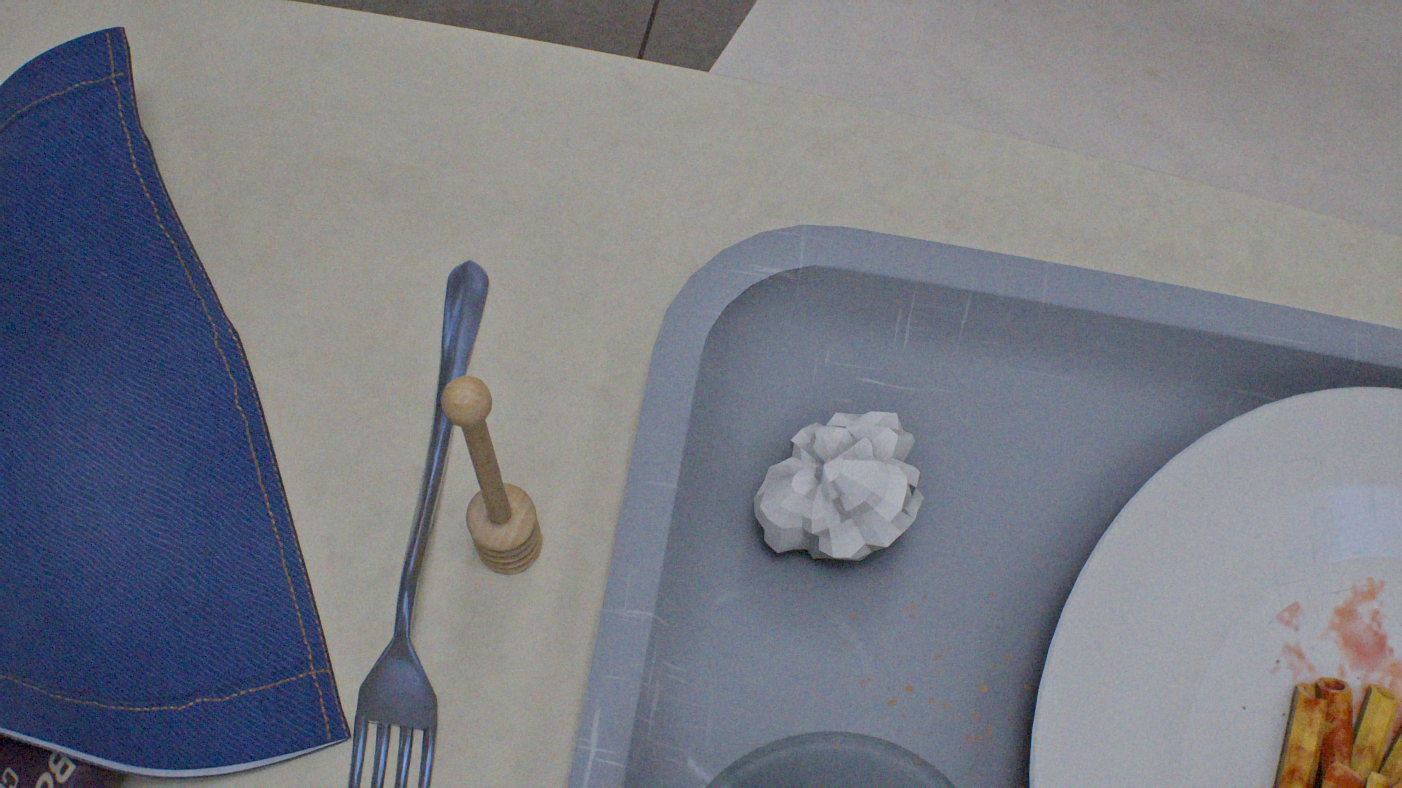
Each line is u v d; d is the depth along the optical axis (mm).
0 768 384
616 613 432
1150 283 480
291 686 438
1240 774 429
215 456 467
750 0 1458
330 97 525
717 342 472
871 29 917
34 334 468
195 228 503
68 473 463
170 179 510
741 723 438
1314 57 947
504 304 494
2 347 472
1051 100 911
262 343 486
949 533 463
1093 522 466
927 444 475
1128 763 424
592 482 471
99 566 451
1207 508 450
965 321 484
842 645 449
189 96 524
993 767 435
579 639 451
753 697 442
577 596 456
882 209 513
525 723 440
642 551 440
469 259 500
